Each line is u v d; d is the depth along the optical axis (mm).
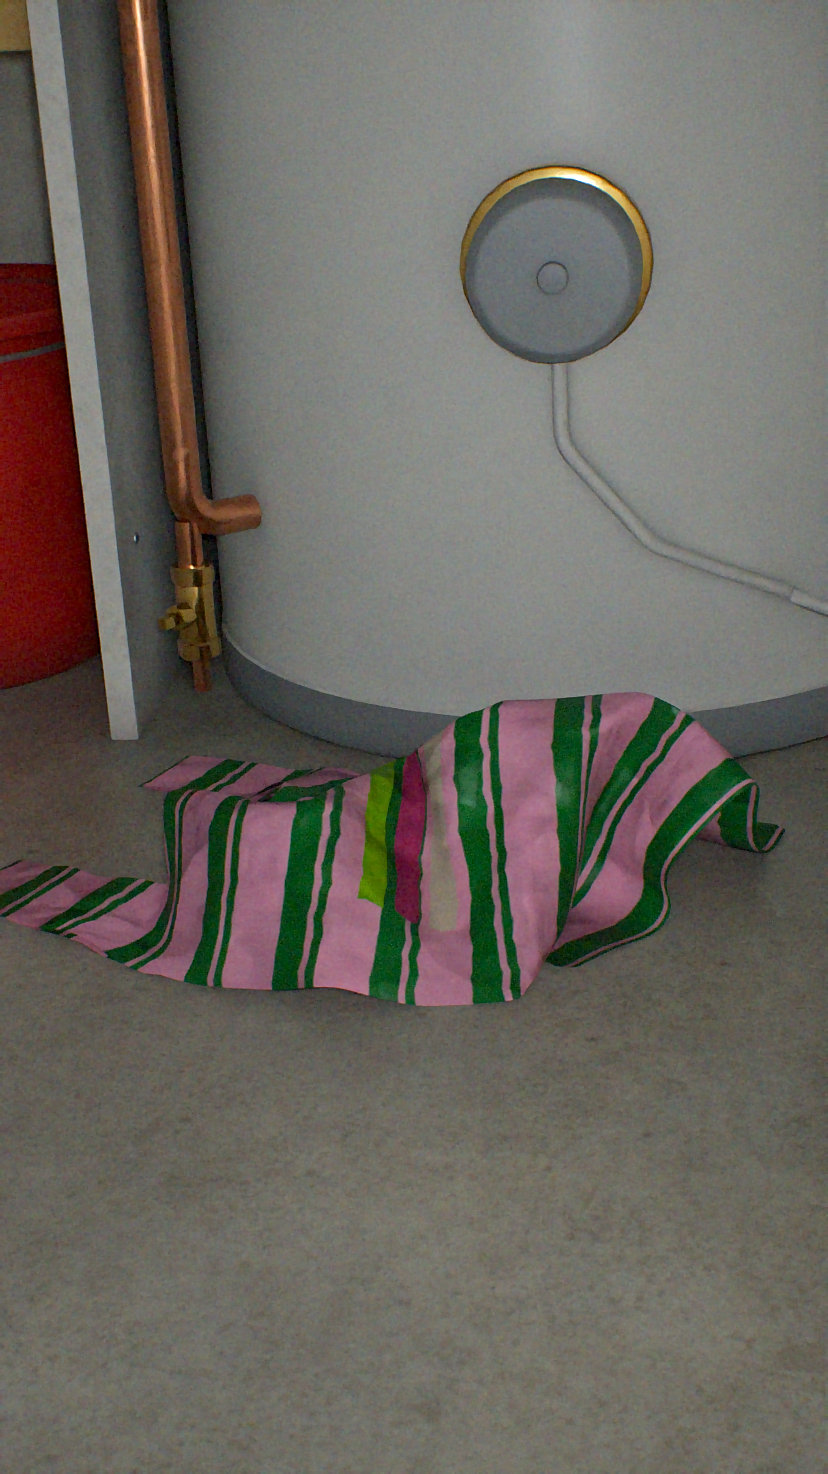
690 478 1153
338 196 1137
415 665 1219
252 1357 733
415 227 1121
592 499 1154
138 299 1322
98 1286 776
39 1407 714
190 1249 795
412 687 1225
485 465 1157
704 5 1065
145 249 1189
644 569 1169
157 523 1365
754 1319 737
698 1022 937
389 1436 690
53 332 1334
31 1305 768
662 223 1101
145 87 1153
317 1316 752
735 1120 859
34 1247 802
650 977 979
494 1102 883
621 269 1053
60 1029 963
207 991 990
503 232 1053
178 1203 825
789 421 1160
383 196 1122
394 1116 876
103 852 1149
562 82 1073
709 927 1024
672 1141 847
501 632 1191
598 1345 728
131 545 1296
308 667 1274
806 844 1108
